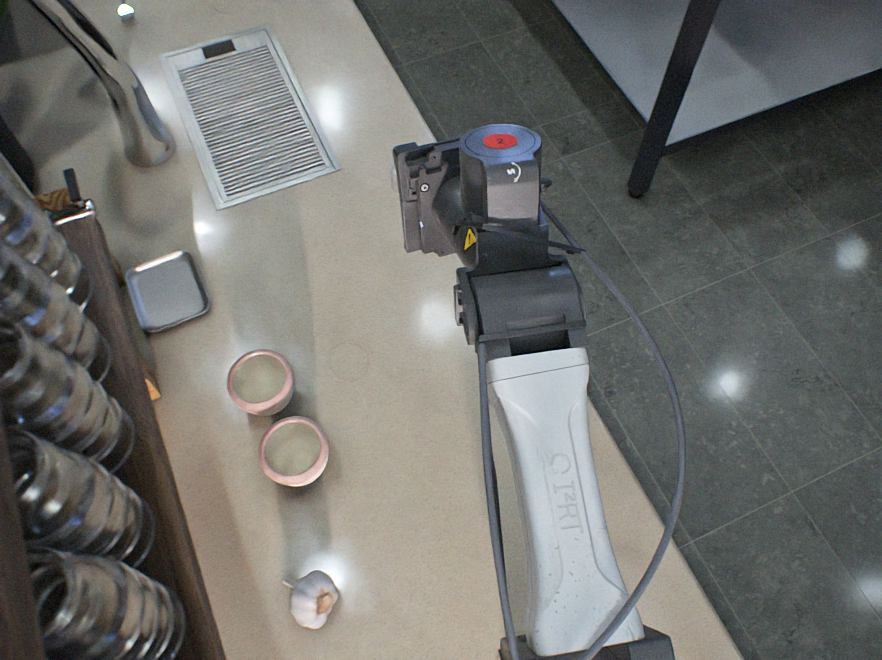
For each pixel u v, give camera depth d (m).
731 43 2.323
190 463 0.942
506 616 0.420
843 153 2.421
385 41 2.652
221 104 1.243
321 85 1.266
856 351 2.069
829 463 1.910
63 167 1.173
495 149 0.498
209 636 0.560
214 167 1.177
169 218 1.127
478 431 0.967
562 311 0.482
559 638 0.431
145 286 1.064
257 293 1.064
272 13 1.353
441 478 0.936
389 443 0.957
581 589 0.438
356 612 0.858
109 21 1.338
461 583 0.875
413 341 1.030
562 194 2.325
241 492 0.924
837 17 2.387
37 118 1.222
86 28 0.969
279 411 0.953
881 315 2.126
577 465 0.459
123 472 0.620
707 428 1.953
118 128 1.214
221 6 1.360
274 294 1.064
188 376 1.000
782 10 2.401
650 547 0.897
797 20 2.378
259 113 1.234
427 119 2.472
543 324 0.481
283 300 1.059
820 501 1.862
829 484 1.883
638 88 2.224
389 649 0.839
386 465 0.943
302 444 0.937
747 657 1.686
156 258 1.075
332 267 1.087
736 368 2.039
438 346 1.026
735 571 1.777
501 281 0.491
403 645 0.841
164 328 1.020
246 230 1.118
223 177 1.167
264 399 0.976
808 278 2.184
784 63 2.282
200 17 1.345
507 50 2.637
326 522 0.907
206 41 1.313
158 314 1.042
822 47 2.319
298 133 1.215
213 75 1.277
